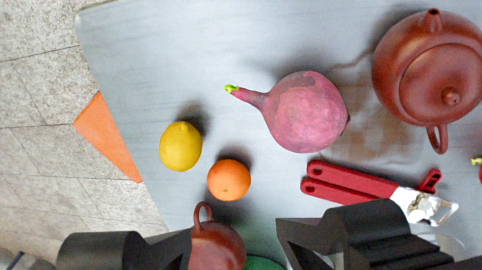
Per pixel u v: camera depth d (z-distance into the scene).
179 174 0.386
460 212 0.345
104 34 0.284
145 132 0.353
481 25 0.218
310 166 0.329
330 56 0.261
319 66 0.268
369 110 0.285
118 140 0.682
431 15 0.178
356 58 0.257
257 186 0.375
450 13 0.190
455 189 0.324
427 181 0.323
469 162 0.299
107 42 0.289
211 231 0.375
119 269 0.070
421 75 0.191
